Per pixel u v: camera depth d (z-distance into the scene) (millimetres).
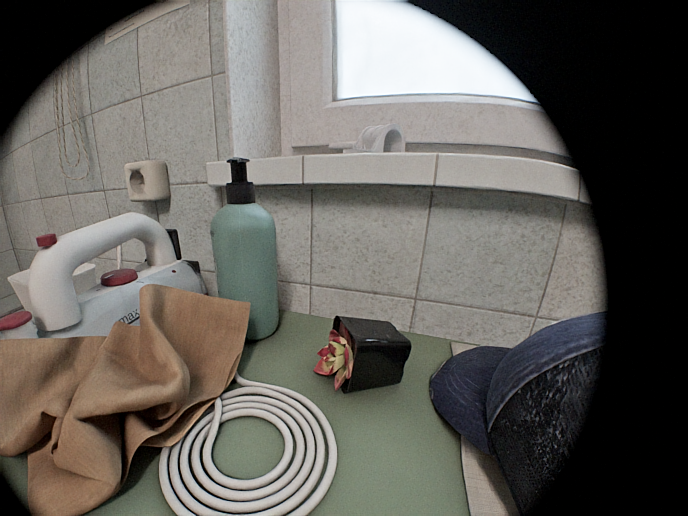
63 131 499
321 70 441
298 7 408
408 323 400
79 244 244
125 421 190
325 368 264
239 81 390
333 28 425
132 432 175
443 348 307
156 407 220
